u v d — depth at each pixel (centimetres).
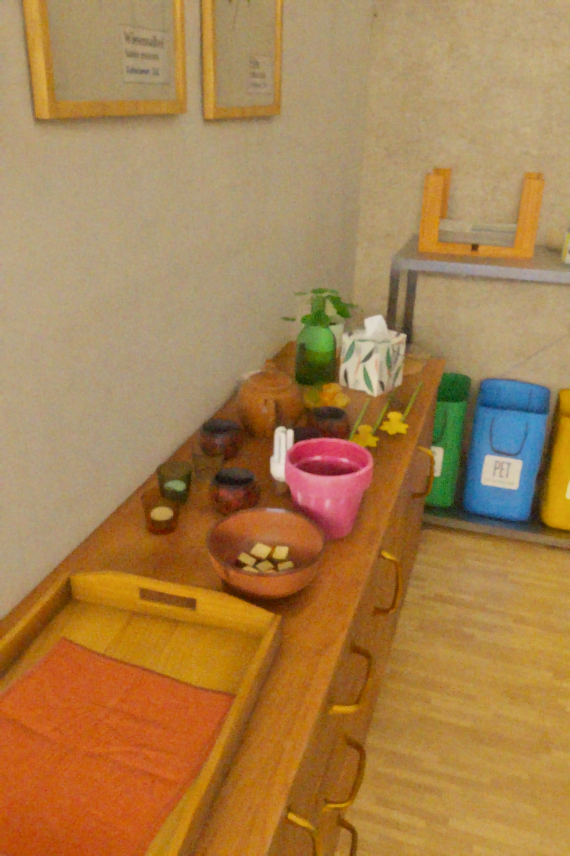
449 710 190.1
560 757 177.5
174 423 142.8
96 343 111.1
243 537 110.7
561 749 179.7
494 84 243.7
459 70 245.2
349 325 288.0
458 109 249.9
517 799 166.7
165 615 97.3
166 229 127.4
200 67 130.7
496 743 180.8
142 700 84.3
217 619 95.0
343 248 258.3
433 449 259.0
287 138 182.2
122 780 74.6
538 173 244.7
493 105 246.2
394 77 252.1
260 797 74.2
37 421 99.7
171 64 117.9
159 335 130.9
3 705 83.2
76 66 94.2
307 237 212.5
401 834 158.1
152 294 126.1
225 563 97.6
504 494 257.9
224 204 150.3
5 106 84.6
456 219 264.1
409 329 283.5
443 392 281.1
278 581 96.8
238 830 70.9
